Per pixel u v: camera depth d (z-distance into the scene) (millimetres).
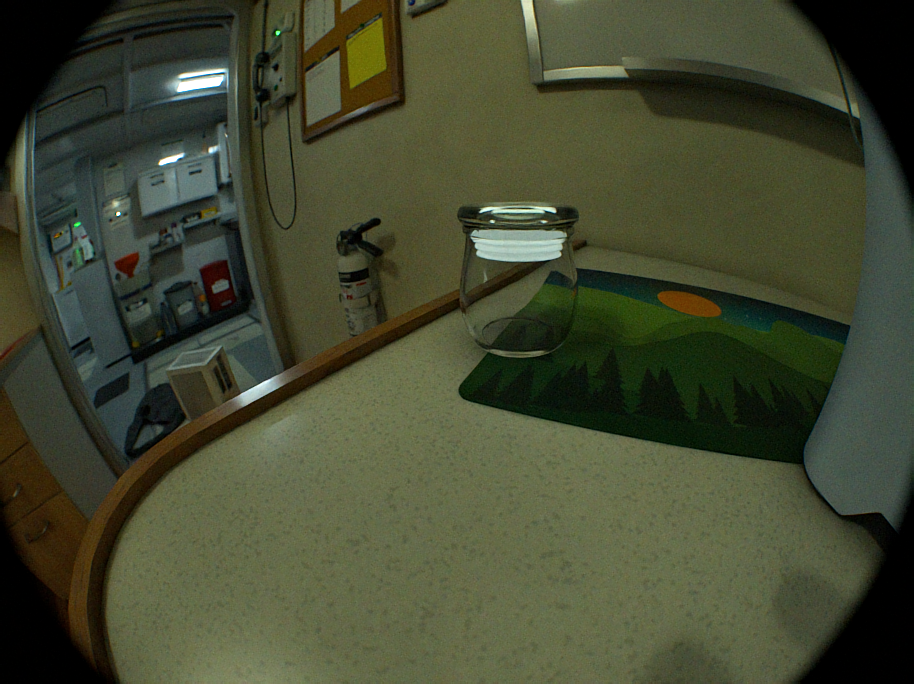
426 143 581
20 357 321
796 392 121
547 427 135
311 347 1316
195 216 2312
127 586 53
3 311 325
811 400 111
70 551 325
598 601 66
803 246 249
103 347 1790
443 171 587
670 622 53
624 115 349
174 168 1939
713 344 181
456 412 149
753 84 178
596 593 69
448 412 149
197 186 2189
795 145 199
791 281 279
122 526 76
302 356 1433
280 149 931
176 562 71
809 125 167
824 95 107
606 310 240
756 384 136
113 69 553
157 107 1264
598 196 433
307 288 1138
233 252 2660
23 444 255
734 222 314
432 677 52
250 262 1266
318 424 145
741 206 297
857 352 52
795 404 113
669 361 169
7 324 349
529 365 178
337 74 617
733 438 107
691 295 266
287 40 640
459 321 239
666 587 64
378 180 703
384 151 655
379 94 575
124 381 1634
